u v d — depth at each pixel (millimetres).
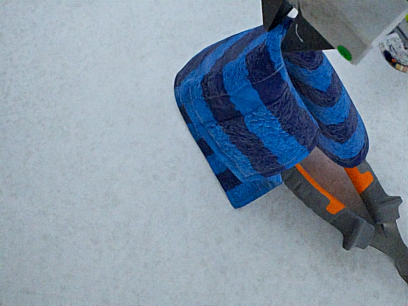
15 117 628
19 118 628
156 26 644
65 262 589
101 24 648
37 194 607
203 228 590
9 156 618
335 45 278
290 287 572
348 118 468
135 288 580
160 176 605
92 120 623
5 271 590
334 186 593
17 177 612
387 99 612
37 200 606
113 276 584
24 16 656
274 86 398
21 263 591
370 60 623
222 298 573
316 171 598
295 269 576
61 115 626
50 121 625
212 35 638
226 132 431
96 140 617
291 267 577
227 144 440
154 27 644
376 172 594
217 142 441
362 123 501
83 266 587
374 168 595
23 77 638
